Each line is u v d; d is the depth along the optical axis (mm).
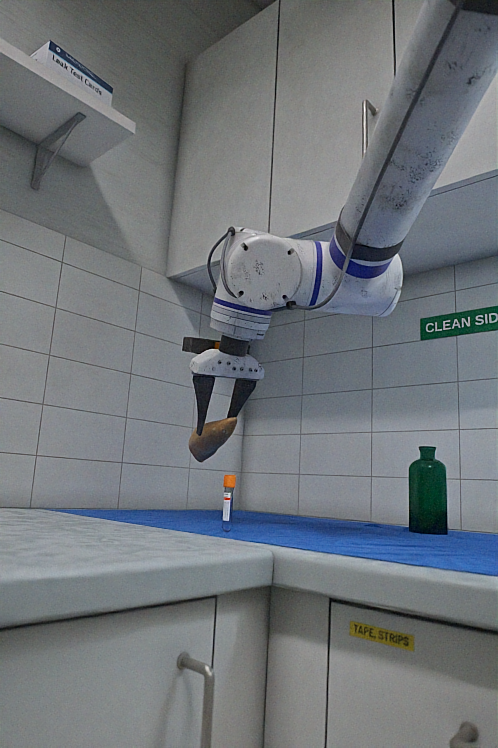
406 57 476
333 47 1077
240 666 553
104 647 437
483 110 828
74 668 415
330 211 1001
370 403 1220
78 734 411
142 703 458
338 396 1282
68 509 1021
